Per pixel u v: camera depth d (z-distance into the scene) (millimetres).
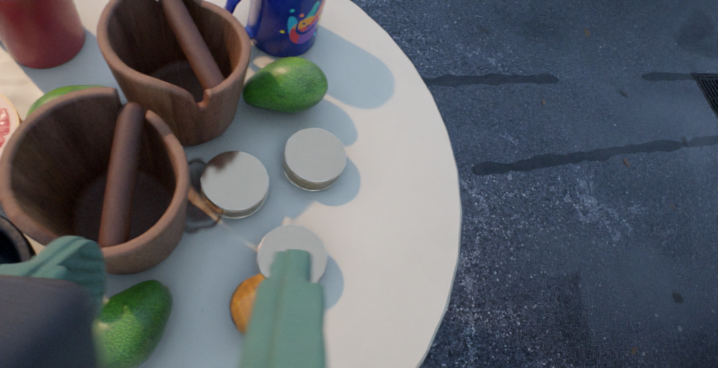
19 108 402
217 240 403
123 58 370
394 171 483
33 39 387
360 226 446
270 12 447
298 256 126
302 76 432
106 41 323
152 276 374
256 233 416
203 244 398
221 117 405
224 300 383
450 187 494
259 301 102
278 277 113
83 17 463
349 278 421
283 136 466
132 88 331
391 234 451
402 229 457
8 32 374
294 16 450
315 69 442
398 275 435
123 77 320
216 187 400
